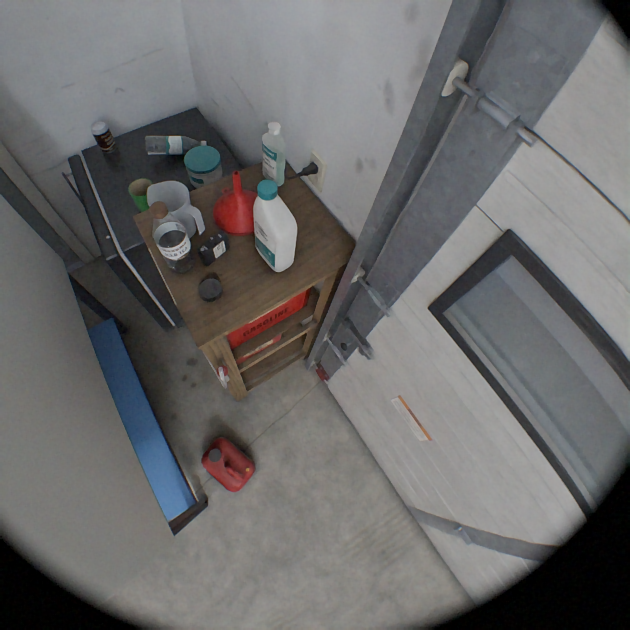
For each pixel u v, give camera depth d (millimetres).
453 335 636
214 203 951
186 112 1476
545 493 578
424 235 591
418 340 767
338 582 1321
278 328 1254
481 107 373
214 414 1659
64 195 1604
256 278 842
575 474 510
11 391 538
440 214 536
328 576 1333
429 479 1080
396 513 1468
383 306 813
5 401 506
